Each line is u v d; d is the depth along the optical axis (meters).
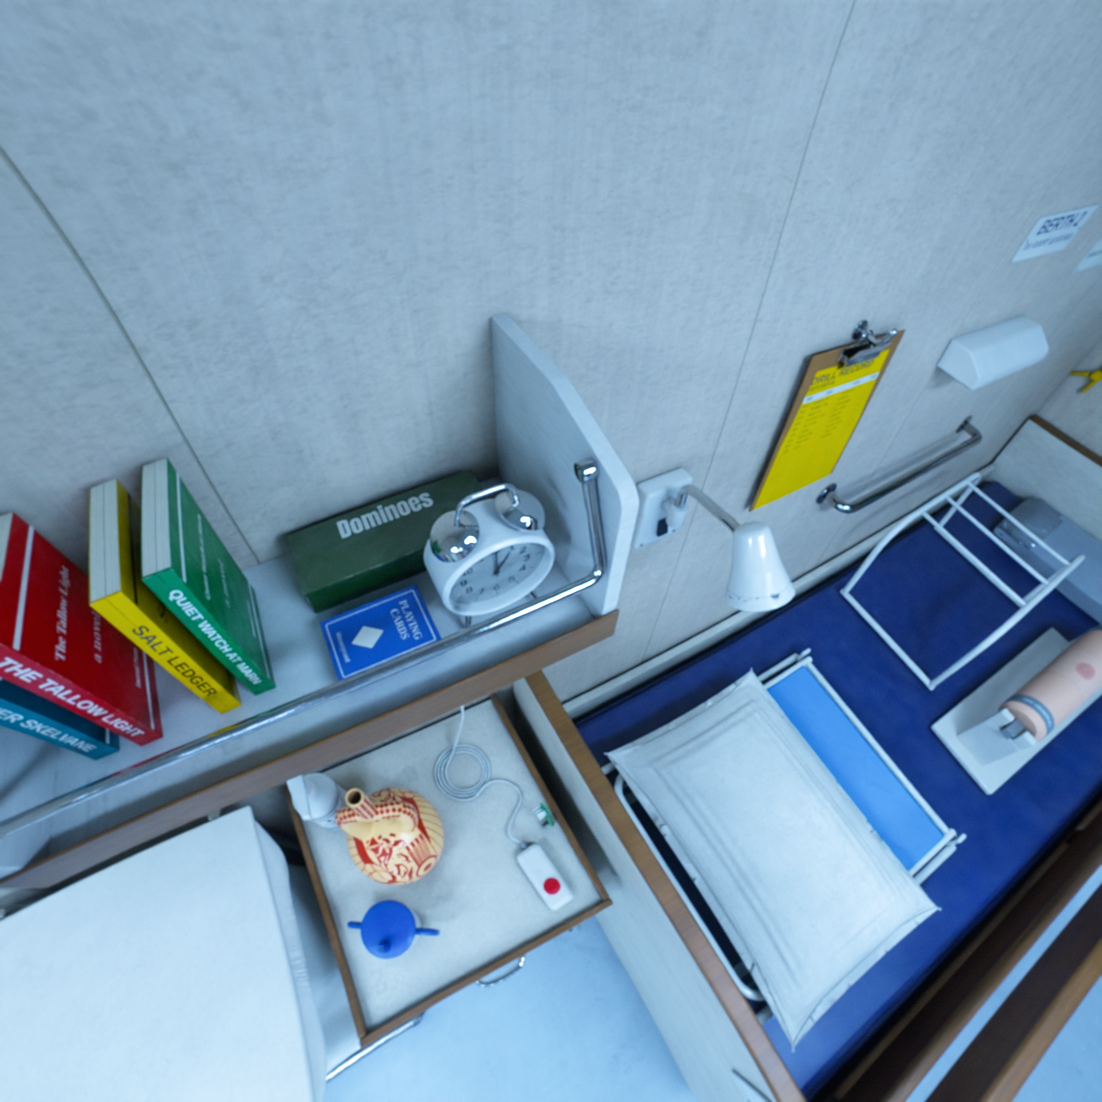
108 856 0.357
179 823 0.374
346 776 0.906
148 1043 0.592
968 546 1.616
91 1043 0.592
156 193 0.271
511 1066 1.183
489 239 0.401
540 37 0.309
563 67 0.328
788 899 0.862
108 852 0.353
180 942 0.653
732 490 0.911
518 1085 1.162
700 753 1.047
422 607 0.474
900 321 0.793
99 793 0.299
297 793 0.702
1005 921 0.972
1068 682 1.087
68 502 0.366
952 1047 1.239
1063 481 1.664
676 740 1.094
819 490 1.119
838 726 1.177
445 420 0.512
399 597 0.480
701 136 0.414
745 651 1.363
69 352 0.302
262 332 0.363
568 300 0.480
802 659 1.328
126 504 0.344
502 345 0.454
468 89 0.313
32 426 0.319
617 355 0.561
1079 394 1.603
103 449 0.355
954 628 1.418
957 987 0.884
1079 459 1.599
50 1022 0.603
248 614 0.440
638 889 0.753
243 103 0.263
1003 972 0.870
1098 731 1.228
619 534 0.391
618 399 0.611
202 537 0.384
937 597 1.484
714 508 0.668
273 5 0.243
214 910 0.680
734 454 0.828
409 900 0.786
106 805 0.363
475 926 0.768
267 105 0.269
